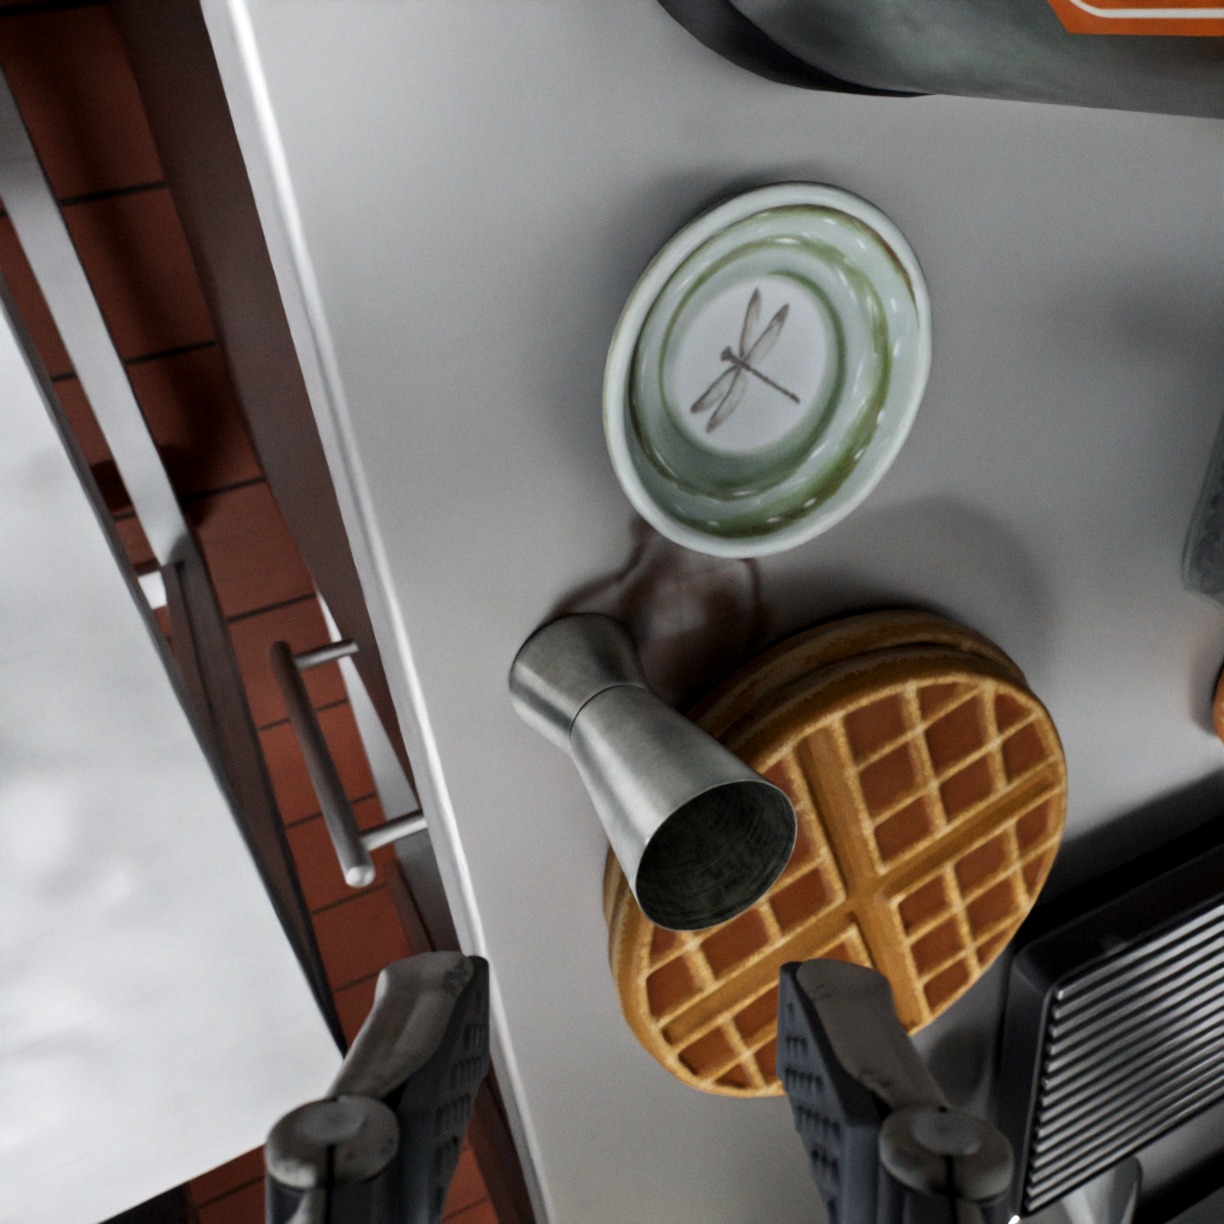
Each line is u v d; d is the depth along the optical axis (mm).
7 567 375
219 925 476
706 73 258
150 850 446
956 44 181
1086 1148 532
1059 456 366
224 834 457
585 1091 407
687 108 260
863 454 306
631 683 292
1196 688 462
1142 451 382
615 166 259
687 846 279
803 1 200
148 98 771
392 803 1256
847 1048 117
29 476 365
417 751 318
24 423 357
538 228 257
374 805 1412
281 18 217
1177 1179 705
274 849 668
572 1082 402
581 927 368
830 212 265
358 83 228
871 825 347
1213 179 340
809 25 209
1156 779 481
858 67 219
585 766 275
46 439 362
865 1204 106
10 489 364
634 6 245
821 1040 120
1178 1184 709
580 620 308
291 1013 515
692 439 290
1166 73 154
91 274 1014
